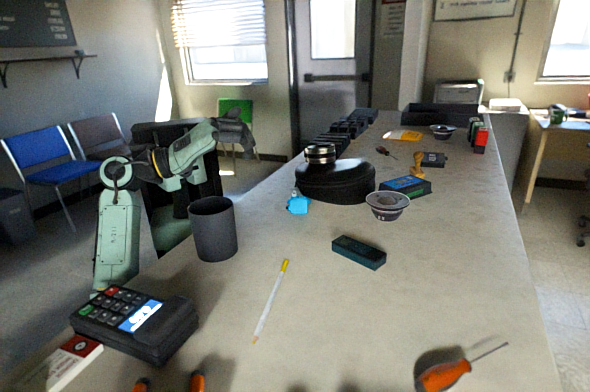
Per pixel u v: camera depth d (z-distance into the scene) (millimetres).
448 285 573
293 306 546
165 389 425
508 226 733
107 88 3723
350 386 416
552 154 3148
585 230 2594
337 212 832
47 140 3134
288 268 638
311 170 903
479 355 447
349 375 430
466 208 817
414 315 516
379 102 3622
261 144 4416
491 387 406
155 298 526
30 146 3006
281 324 513
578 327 1769
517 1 2855
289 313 533
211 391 420
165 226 1018
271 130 4275
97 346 477
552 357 439
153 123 1099
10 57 2886
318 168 917
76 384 438
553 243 2461
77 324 497
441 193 899
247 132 719
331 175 845
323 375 432
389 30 3313
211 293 585
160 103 4420
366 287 579
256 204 896
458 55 3173
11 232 2771
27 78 3019
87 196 3672
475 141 1154
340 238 680
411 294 557
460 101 2964
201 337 498
